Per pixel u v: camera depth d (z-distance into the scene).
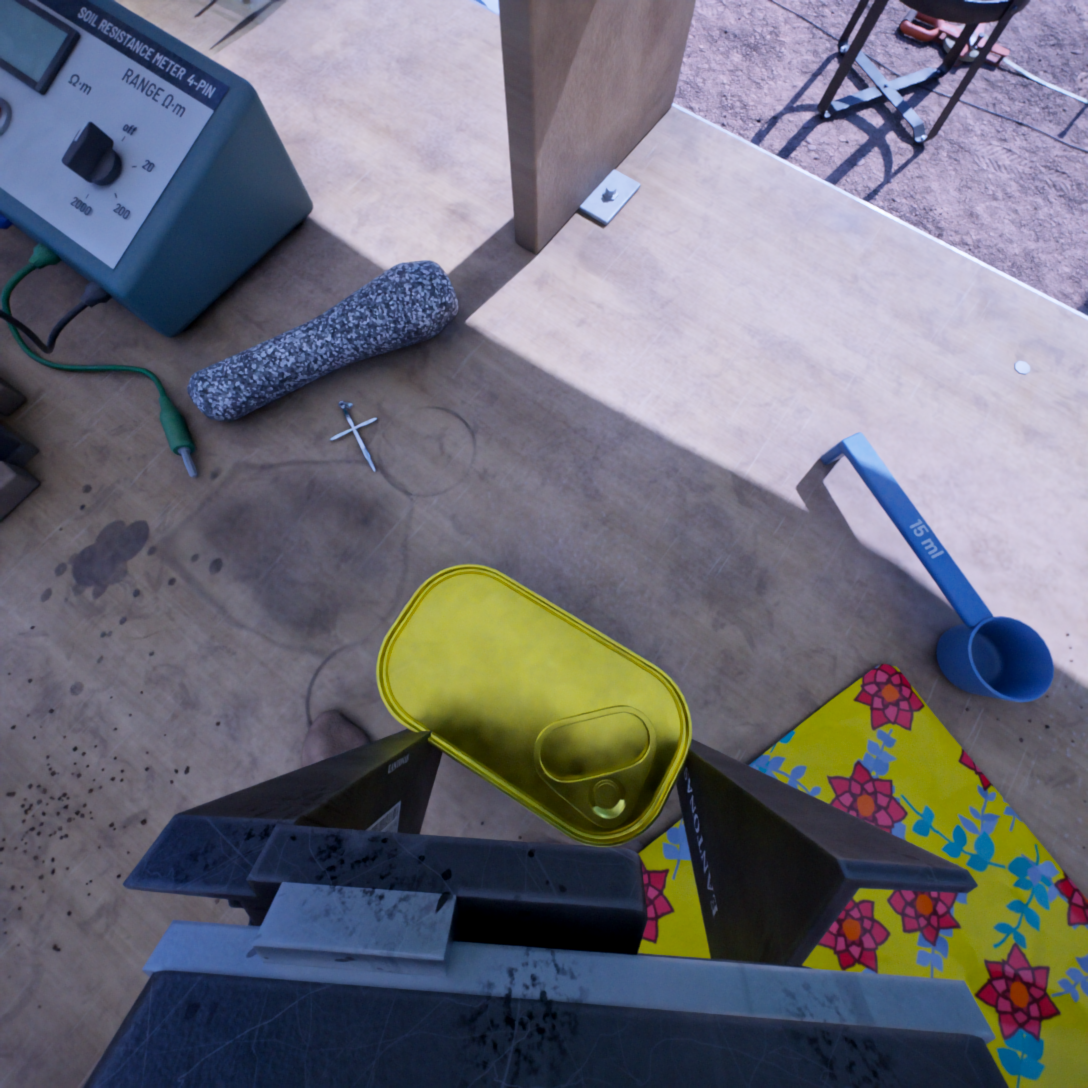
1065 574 0.243
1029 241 1.296
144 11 0.347
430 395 0.267
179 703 0.225
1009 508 0.252
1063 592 0.240
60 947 0.200
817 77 1.452
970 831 0.211
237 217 0.258
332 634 0.234
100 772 0.217
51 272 0.288
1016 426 0.264
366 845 0.063
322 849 0.063
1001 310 0.283
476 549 0.245
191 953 0.057
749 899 0.096
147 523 0.248
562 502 0.252
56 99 0.245
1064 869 0.209
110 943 0.201
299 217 0.286
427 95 0.326
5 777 0.217
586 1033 0.051
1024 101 1.425
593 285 0.287
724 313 0.282
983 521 0.250
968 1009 0.054
